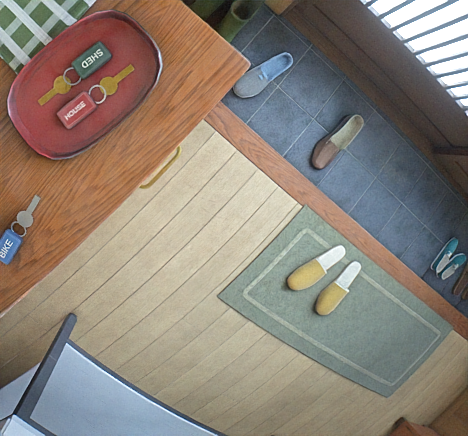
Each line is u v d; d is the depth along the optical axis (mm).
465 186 1443
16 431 510
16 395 963
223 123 1438
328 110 1573
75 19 545
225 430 1118
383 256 1315
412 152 1531
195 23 550
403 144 1539
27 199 495
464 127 1230
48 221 489
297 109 1573
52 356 923
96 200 497
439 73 1152
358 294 1274
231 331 1254
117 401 979
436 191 1488
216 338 1247
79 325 1252
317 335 1235
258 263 1316
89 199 497
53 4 547
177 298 1289
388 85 1503
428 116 1417
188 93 529
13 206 492
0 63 534
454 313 1223
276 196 1380
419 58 1193
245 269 1311
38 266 473
